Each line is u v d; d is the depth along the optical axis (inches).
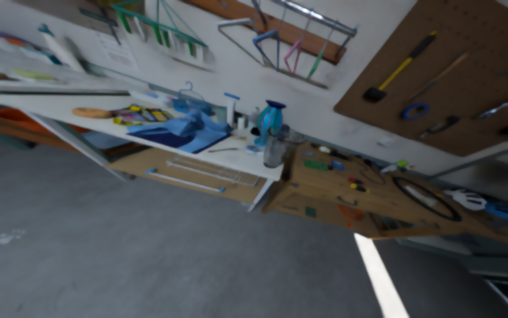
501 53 18.02
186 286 22.86
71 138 21.93
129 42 25.00
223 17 20.23
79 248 22.72
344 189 19.56
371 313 27.77
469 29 16.85
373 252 41.03
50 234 23.05
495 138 27.39
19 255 20.20
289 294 26.24
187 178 32.63
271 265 29.50
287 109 30.71
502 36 16.87
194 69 26.98
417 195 25.51
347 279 31.98
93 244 23.65
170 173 32.30
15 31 26.76
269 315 23.01
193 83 29.39
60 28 25.01
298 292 26.94
